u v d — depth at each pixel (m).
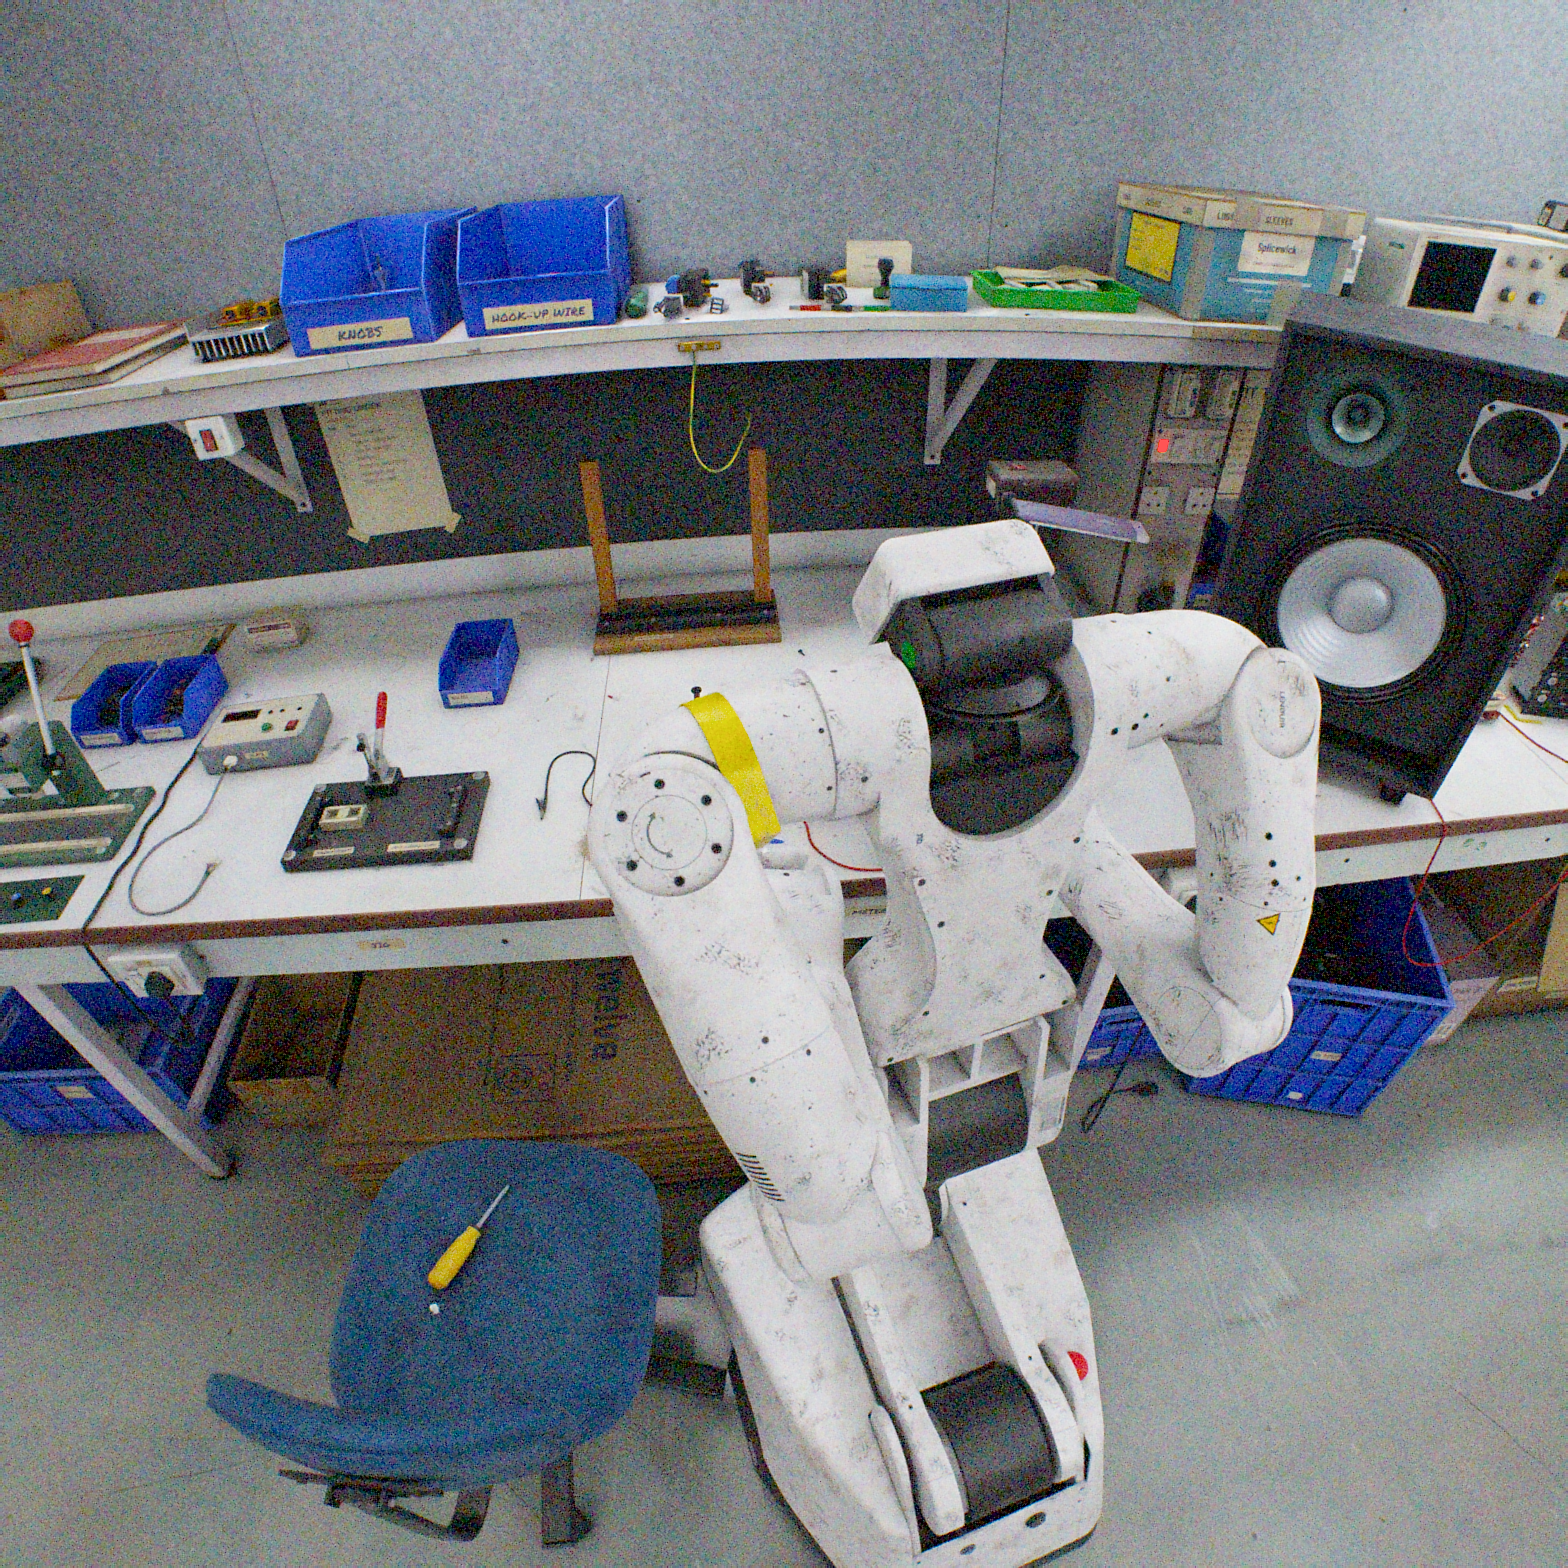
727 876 0.495
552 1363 0.981
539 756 1.328
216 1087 1.719
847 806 0.553
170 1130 1.465
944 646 0.535
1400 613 1.089
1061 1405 0.941
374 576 1.698
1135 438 1.414
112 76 1.083
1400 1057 1.546
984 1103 0.789
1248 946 0.627
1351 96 1.264
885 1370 0.987
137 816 1.220
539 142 1.236
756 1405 1.140
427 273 1.069
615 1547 1.163
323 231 1.147
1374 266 1.224
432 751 1.343
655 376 1.513
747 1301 1.129
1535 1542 1.094
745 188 1.317
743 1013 0.472
